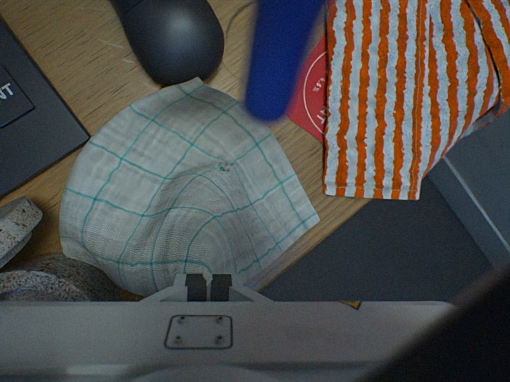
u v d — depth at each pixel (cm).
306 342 11.6
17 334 11.2
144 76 28.8
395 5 31.2
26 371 9.8
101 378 9.9
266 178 30.3
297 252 31.1
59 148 26.8
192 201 23.0
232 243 21.7
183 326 12.1
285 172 30.7
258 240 26.4
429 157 32.7
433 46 32.0
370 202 111.1
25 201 23.3
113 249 24.7
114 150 27.3
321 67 31.0
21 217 22.1
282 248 28.4
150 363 10.3
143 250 23.0
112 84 28.4
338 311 13.6
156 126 28.3
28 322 11.8
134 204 26.5
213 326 12.2
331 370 10.8
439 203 114.9
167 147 28.9
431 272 114.9
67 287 22.6
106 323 12.0
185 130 29.1
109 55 28.3
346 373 10.7
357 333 12.3
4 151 26.1
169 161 28.9
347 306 14.0
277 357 10.8
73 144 26.9
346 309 13.8
